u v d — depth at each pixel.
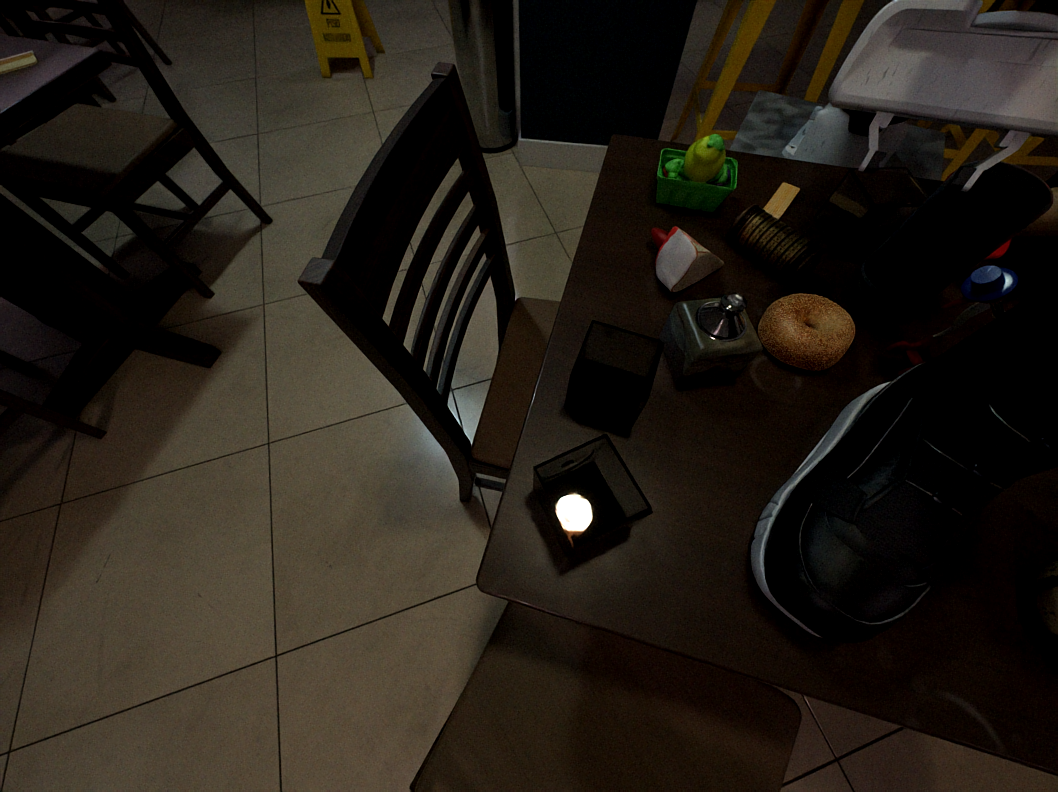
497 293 0.890
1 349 1.436
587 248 0.583
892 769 0.875
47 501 1.177
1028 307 0.260
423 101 0.505
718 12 2.603
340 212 1.751
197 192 1.829
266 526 1.135
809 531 0.332
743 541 0.394
